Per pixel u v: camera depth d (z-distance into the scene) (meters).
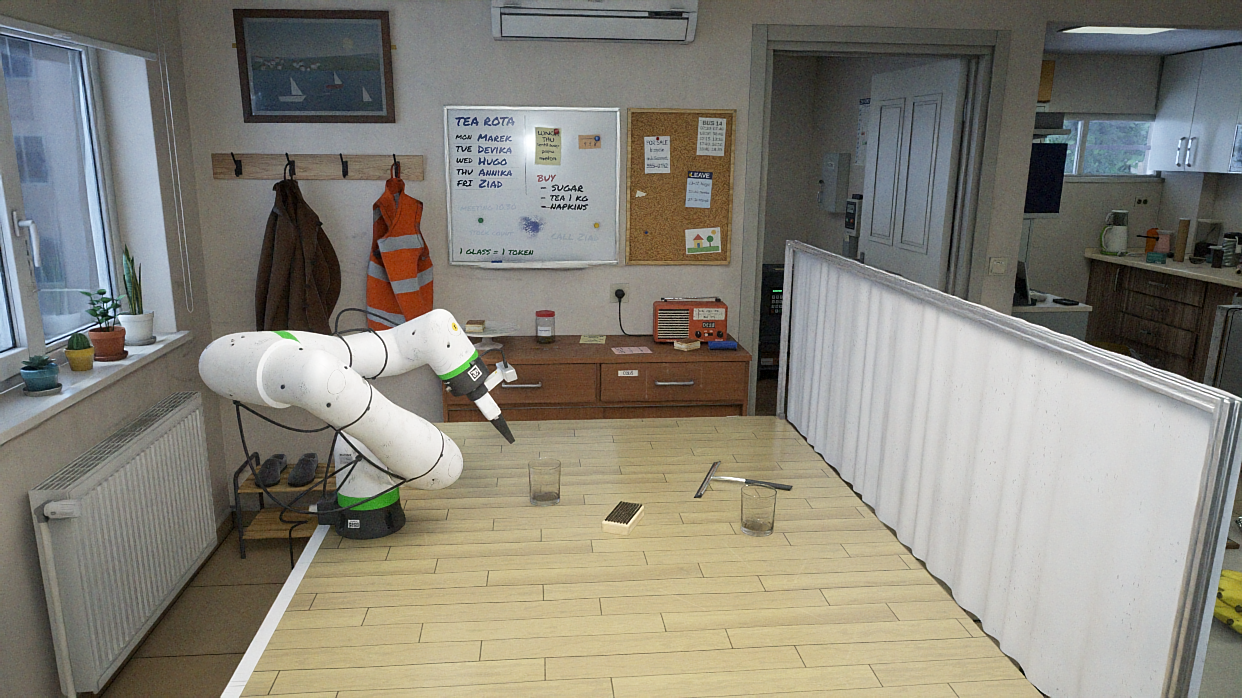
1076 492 1.258
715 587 1.661
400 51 3.295
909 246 4.117
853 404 2.146
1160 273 5.821
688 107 3.450
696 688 1.350
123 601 2.444
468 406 3.242
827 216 5.831
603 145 3.439
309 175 3.353
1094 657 1.217
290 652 1.434
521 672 1.386
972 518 1.555
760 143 3.499
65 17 2.387
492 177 3.427
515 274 3.543
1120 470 1.169
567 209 3.486
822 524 1.946
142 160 2.991
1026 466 1.394
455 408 3.239
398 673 1.380
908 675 1.389
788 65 5.998
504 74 3.351
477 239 3.480
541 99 3.387
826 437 2.335
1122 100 6.290
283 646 1.451
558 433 2.547
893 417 1.897
